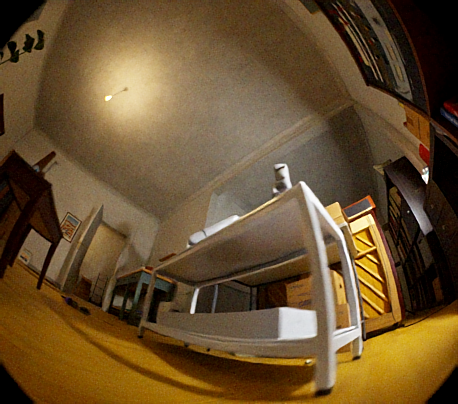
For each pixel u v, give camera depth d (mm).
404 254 1446
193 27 1490
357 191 3478
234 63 1942
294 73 1944
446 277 396
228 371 453
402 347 227
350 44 423
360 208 1370
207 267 1124
